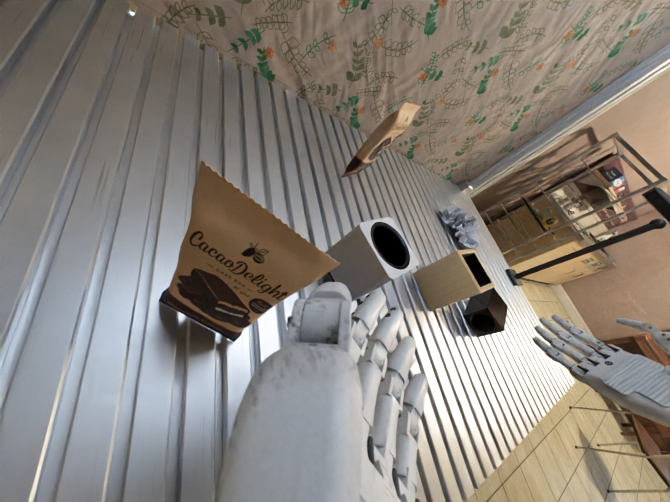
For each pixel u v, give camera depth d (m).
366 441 0.100
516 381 0.531
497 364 0.521
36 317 0.173
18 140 0.215
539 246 2.645
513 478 1.566
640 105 1.841
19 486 0.140
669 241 3.675
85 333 0.192
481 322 0.541
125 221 0.234
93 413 0.168
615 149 2.264
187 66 0.389
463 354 0.462
